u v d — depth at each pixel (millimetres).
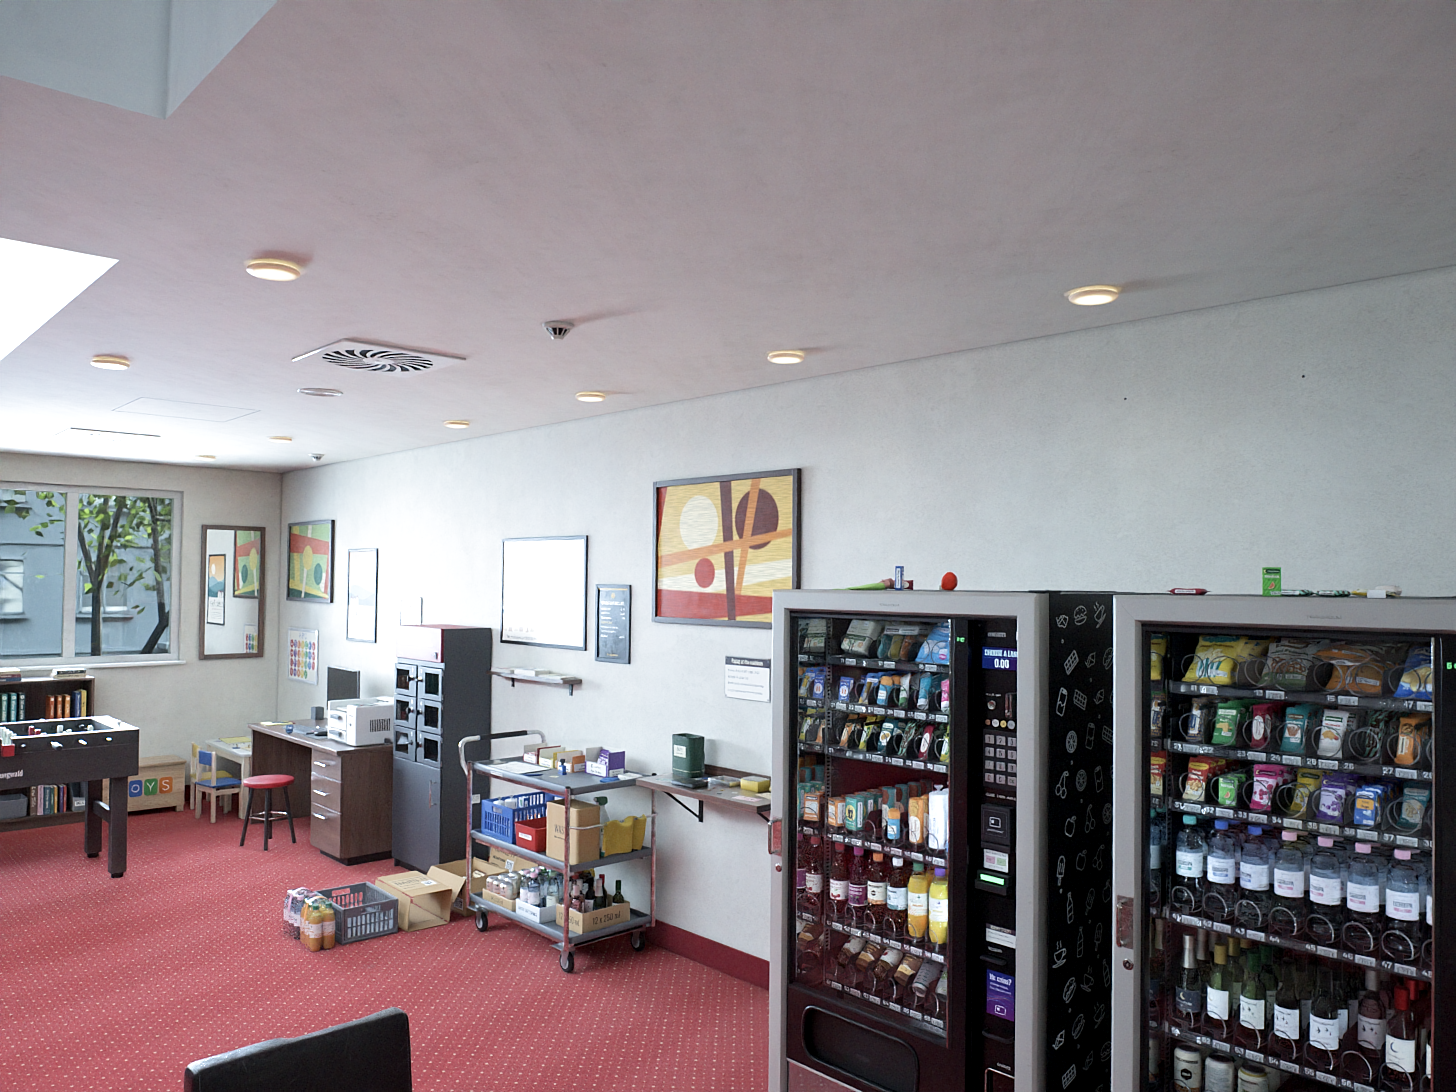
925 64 1810
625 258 2935
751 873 4822
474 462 6725
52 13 1909
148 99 2023
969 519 4027
